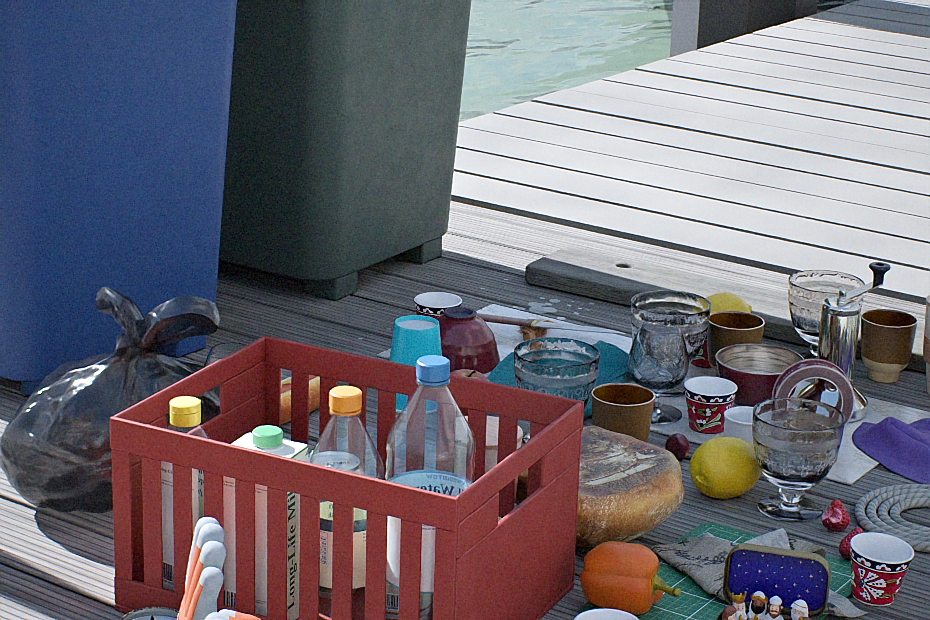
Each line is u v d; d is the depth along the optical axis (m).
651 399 2.606
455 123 3.357
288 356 2.363
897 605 2.264
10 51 2.545
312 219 3.125
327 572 2.072
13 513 2.417
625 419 2.570
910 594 2.290
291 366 2.365
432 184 3.342
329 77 3.042
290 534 2.123
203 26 2.783
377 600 2.031
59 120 2.614
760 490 2.554
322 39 3.018
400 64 3.175
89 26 2.613
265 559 2.108
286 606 2.088
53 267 2.675
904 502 2.501
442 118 3.318
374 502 2.000
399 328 2.744
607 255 3.365
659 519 2.331
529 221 3.645
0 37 2.540
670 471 2.335
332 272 3.167
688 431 2.722
